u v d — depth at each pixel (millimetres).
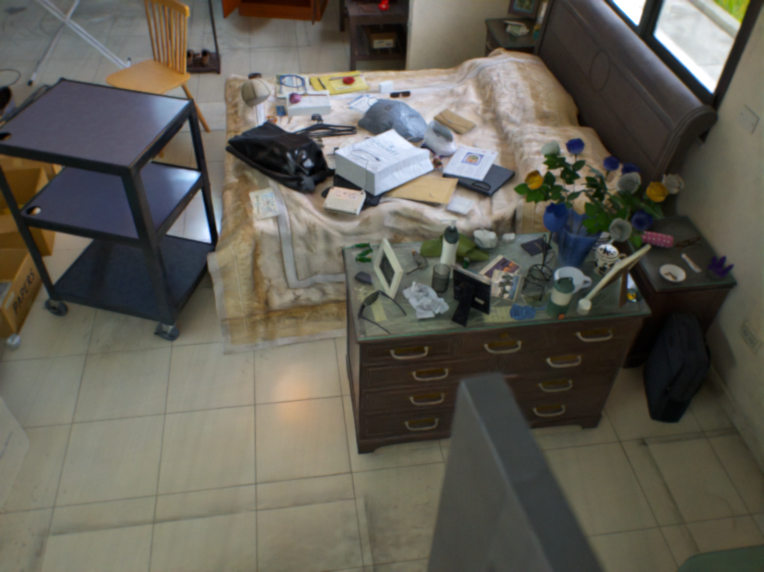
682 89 3134
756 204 2837
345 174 3487
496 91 4027
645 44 3681
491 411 580
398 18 5154
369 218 3262
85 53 5569
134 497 2747
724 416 3119
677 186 2390
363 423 2770
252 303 3350
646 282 3023
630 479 2870
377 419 2765
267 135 3545
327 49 5753
